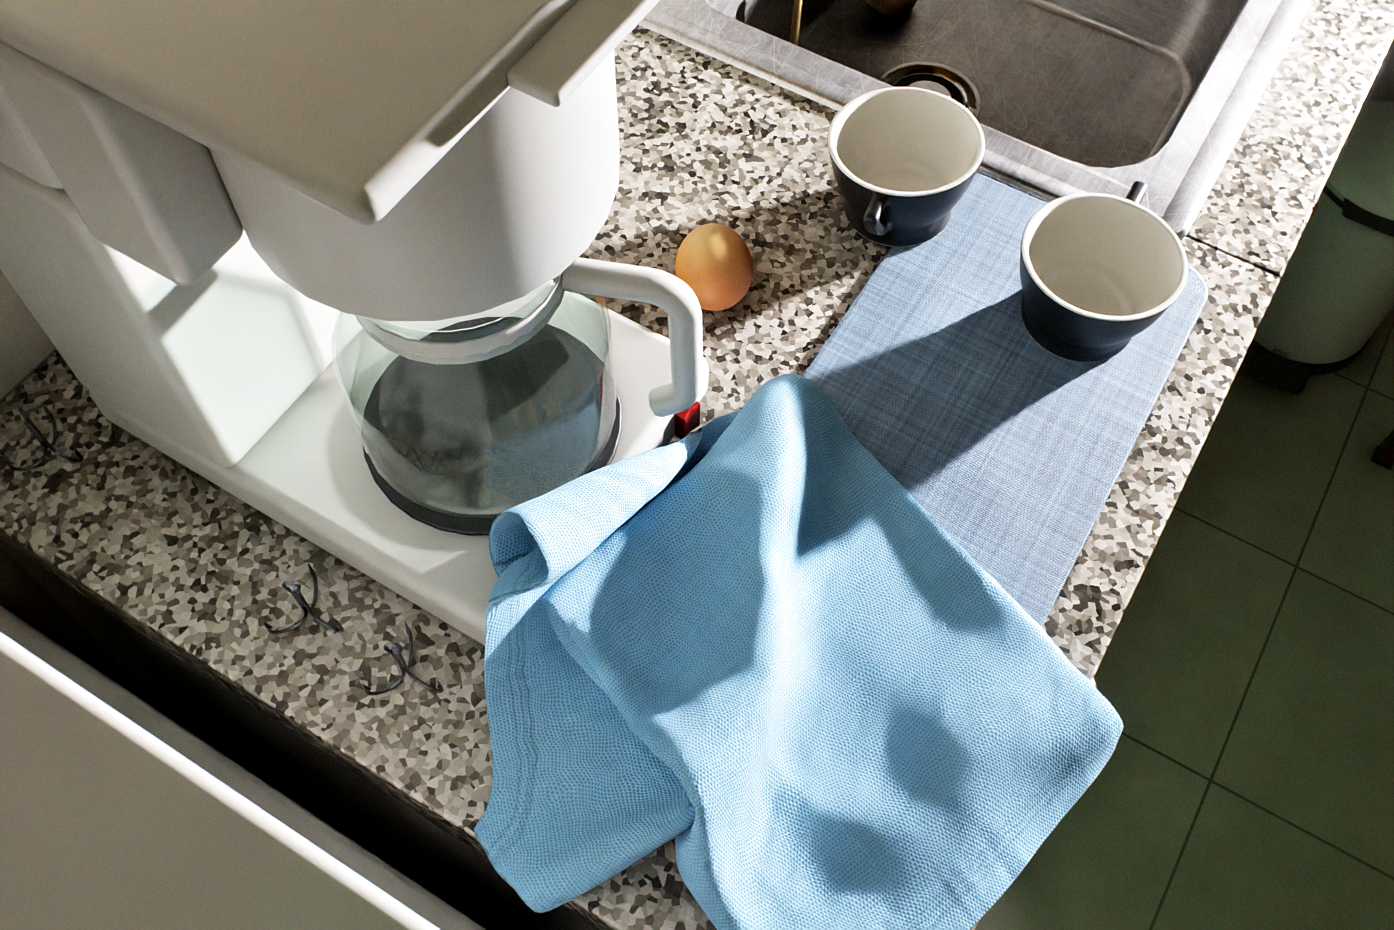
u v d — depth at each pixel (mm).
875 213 708
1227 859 1475
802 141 813
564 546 567
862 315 739
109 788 371
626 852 560
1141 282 726
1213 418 712
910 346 729
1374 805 1511
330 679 621
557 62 380
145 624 635
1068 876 1461
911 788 588
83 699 385
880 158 786
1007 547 664
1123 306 737
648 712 587
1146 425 708
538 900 558
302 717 611
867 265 762
